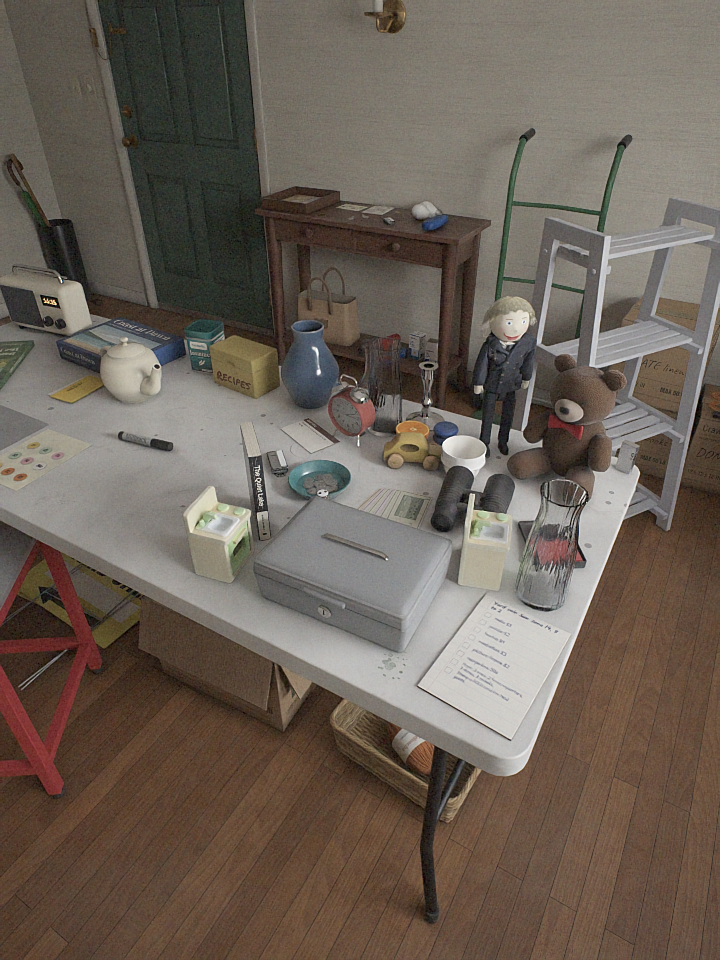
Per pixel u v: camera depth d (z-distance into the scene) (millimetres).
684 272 2407
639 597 1996
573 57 2240
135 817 1452
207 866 1367
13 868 1366
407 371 2916
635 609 1955
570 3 2166
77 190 3870
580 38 2202
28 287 1768
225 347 1539
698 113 2141
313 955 1235
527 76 2342
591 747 1585
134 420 1455
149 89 3231
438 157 2658
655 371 2297
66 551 1143
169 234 3673
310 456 1330
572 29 2201
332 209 2827
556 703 1688
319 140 2893
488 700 846
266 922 1281
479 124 2511
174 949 1245
